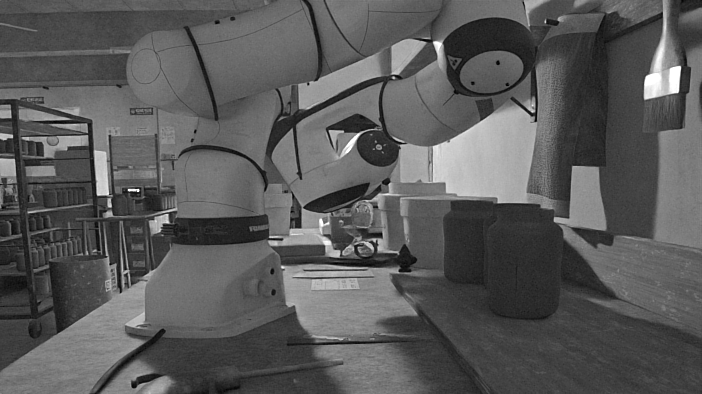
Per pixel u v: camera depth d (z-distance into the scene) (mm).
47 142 13694
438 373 541
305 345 637
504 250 670
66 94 9118
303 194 958
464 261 896
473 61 633
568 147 907
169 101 669
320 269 1131
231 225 743
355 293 921
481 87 663
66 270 3359
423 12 636
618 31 832
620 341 583
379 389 502
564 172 918
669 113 689
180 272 704
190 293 686
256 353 609
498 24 619
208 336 667
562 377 482
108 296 3535
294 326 720
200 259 716
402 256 1103
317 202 954
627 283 824
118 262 5045
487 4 634
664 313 736
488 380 479
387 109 825
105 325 729
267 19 665
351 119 1121
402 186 1414
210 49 660
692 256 676
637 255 796
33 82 9037
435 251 1139
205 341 655
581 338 597
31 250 3432
